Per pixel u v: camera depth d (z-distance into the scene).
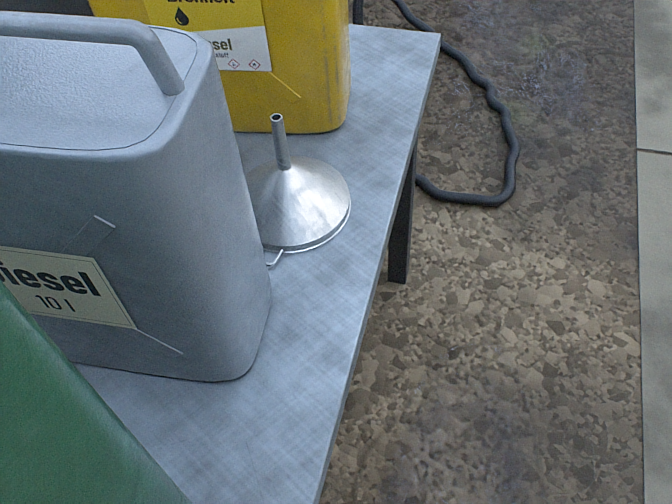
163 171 0.386
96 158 0.370
